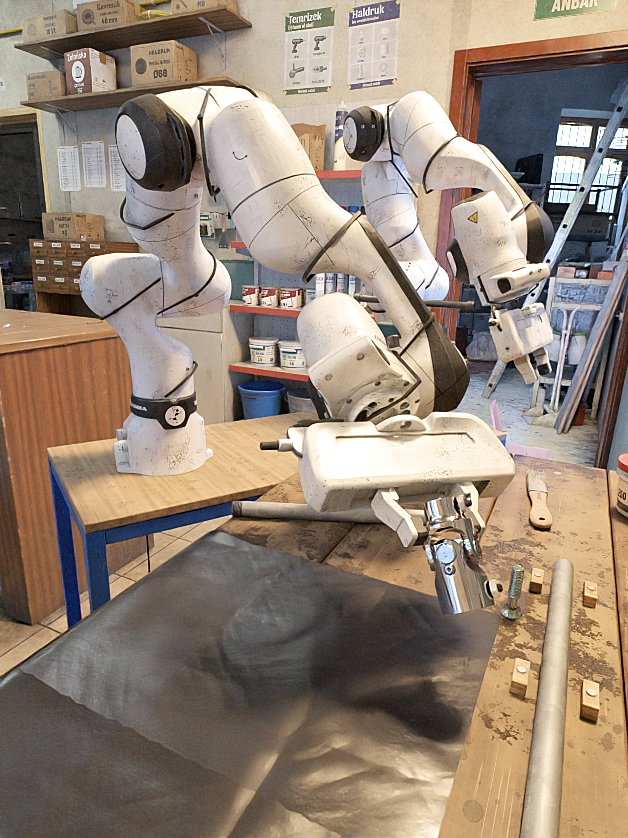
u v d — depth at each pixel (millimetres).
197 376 3439
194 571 590
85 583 1958
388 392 510
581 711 422
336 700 428
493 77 6608
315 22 2965
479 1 2615
